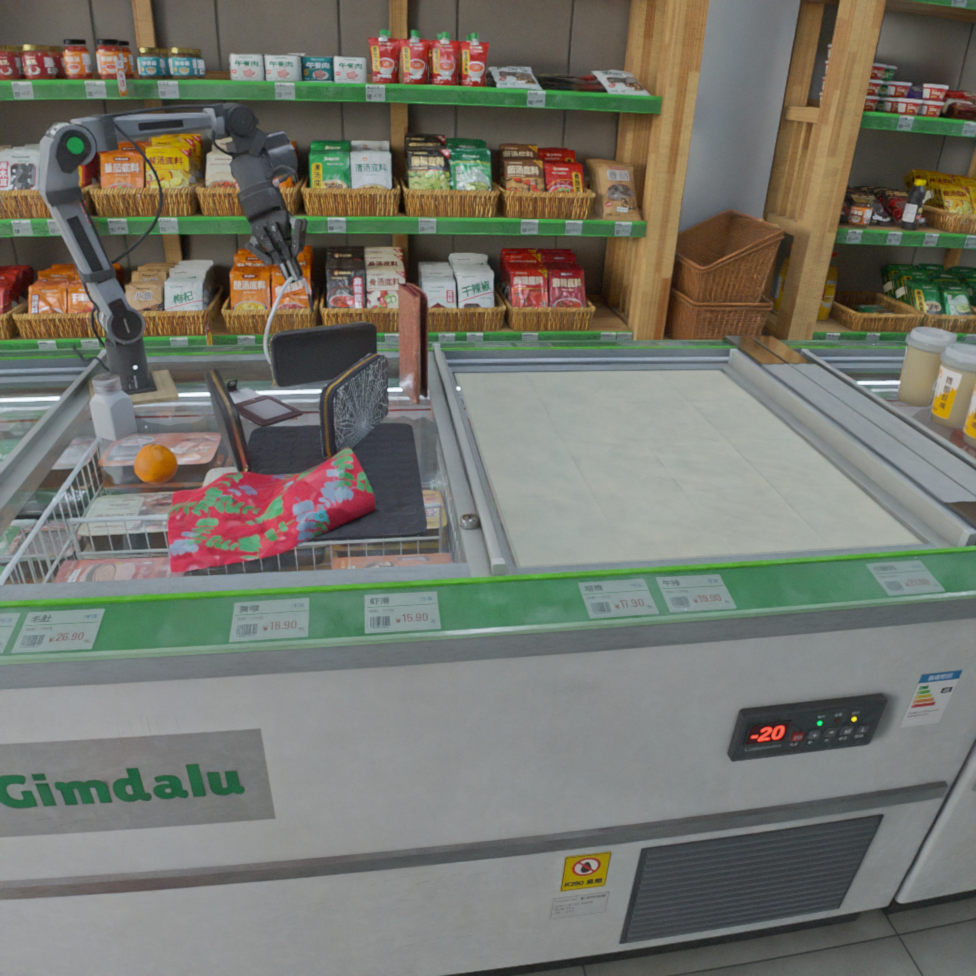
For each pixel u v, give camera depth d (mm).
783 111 2780
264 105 2620
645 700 933
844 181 2571
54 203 1116
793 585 894
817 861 1165
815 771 1060
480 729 913
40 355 1494
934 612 898
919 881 1267
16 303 2542
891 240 2732
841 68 2400
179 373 1503
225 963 1073
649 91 2680
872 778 1092
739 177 2818
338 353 1395
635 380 1557
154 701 819
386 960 1126
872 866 1215
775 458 1255
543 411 1390
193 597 817
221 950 1056
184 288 2536
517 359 1614
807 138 2702
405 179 2685
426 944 1120
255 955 1073
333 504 945
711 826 1070
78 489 1393
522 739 933
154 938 1021
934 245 2767
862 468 1225
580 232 2553
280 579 857
